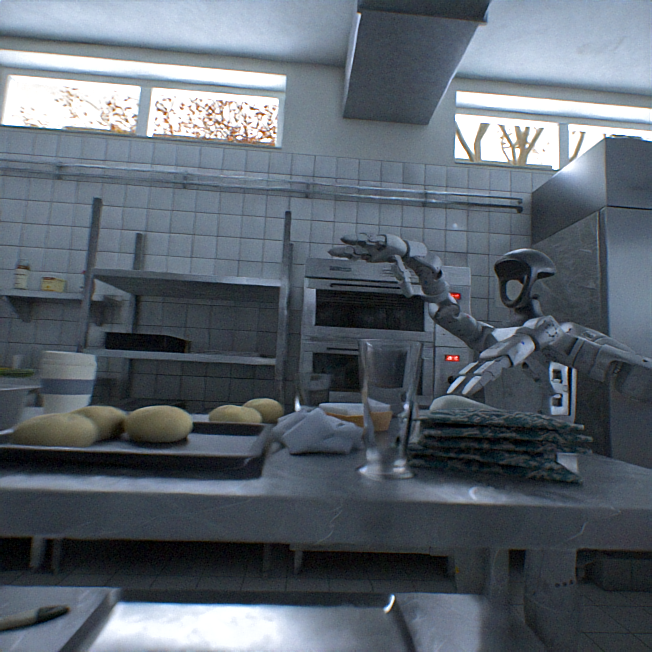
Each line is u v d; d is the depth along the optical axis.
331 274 2.150
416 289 2.170
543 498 0.412
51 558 2.098
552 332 0.792
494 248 2.893
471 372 0.804
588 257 2.292
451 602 0.893
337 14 2.523
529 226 2.926
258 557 2.222
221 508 0.373
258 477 0.438
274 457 0.539
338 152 2.890
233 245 2.776
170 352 2.220
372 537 0.379
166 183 2.789
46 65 2.944
